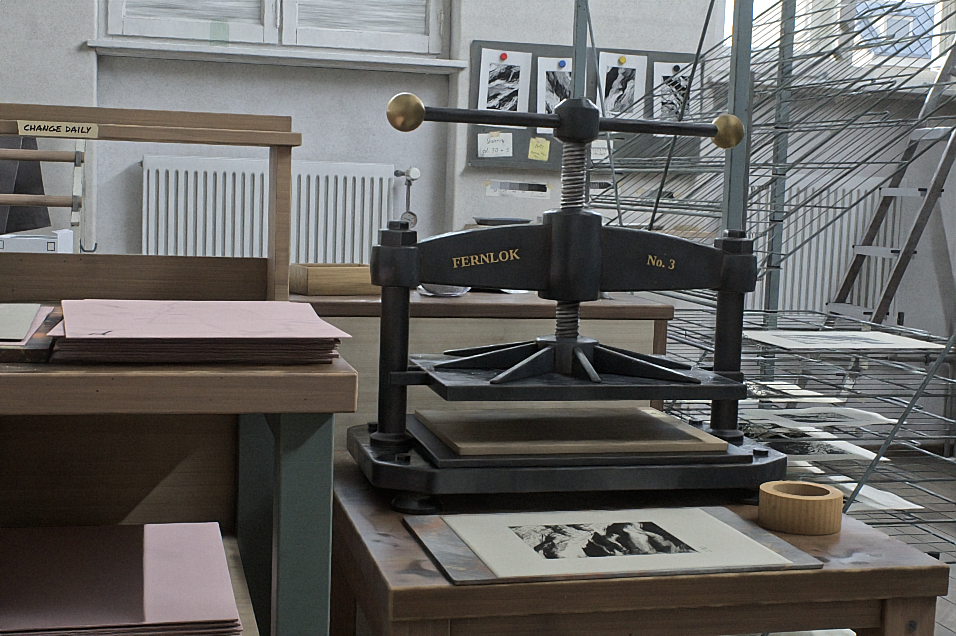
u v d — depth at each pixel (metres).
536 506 1.856
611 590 1.528
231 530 2.131
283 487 1.454
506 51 4.921
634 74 5.049
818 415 2.756
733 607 1.598
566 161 1.953
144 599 1.602
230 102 4.852
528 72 4.937
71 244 2.881
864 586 1.608
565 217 1.933
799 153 5.416
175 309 1.674
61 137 1.961
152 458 2.092
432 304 2.272
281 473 1.452
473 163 4.898
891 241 5.451
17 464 2.044
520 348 1.972
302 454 1.455
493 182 4.976
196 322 1.538
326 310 2.229
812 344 2.590
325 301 2.229
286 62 4.764
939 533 4.424
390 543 1.641
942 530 4.465
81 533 1.881
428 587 1.475
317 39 4.887
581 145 1.950
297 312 1.691
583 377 1.898
